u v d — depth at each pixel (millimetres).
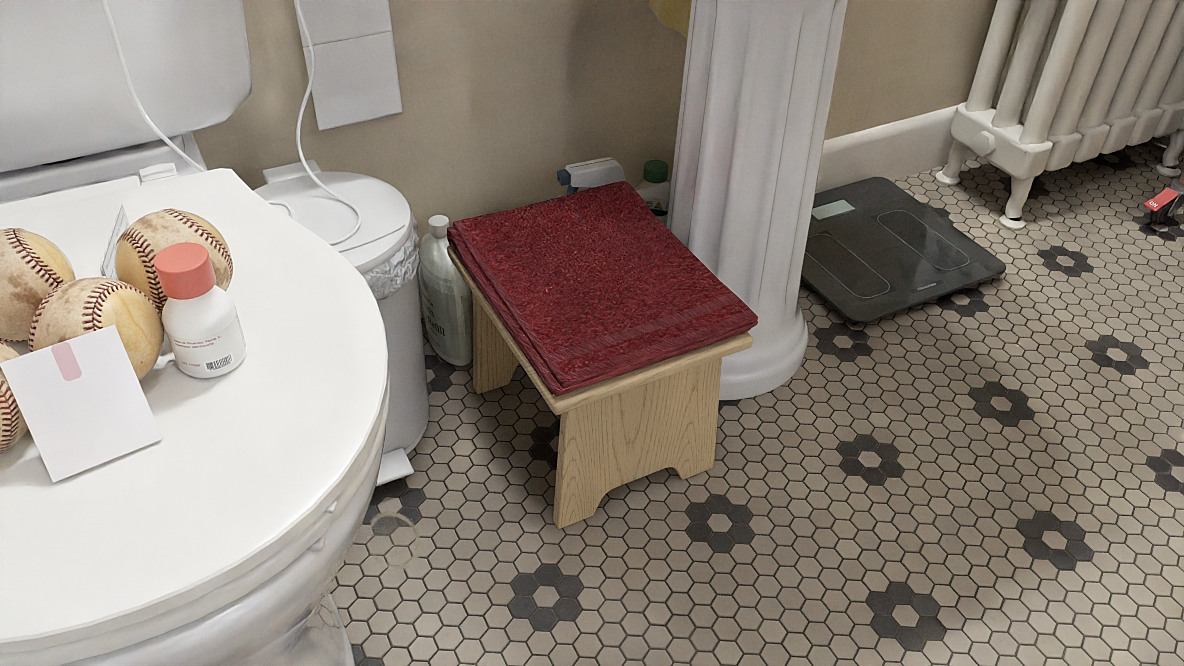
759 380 1240
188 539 526
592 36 1238
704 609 1013
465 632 987
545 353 949
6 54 762
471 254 1079
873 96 1551
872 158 1620
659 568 1052
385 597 1016
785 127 1039
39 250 617
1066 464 1181
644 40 1279
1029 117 1467
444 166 1251
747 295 1177
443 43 1147
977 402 1262
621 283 1042
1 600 494
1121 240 1553
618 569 1050
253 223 756
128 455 571
